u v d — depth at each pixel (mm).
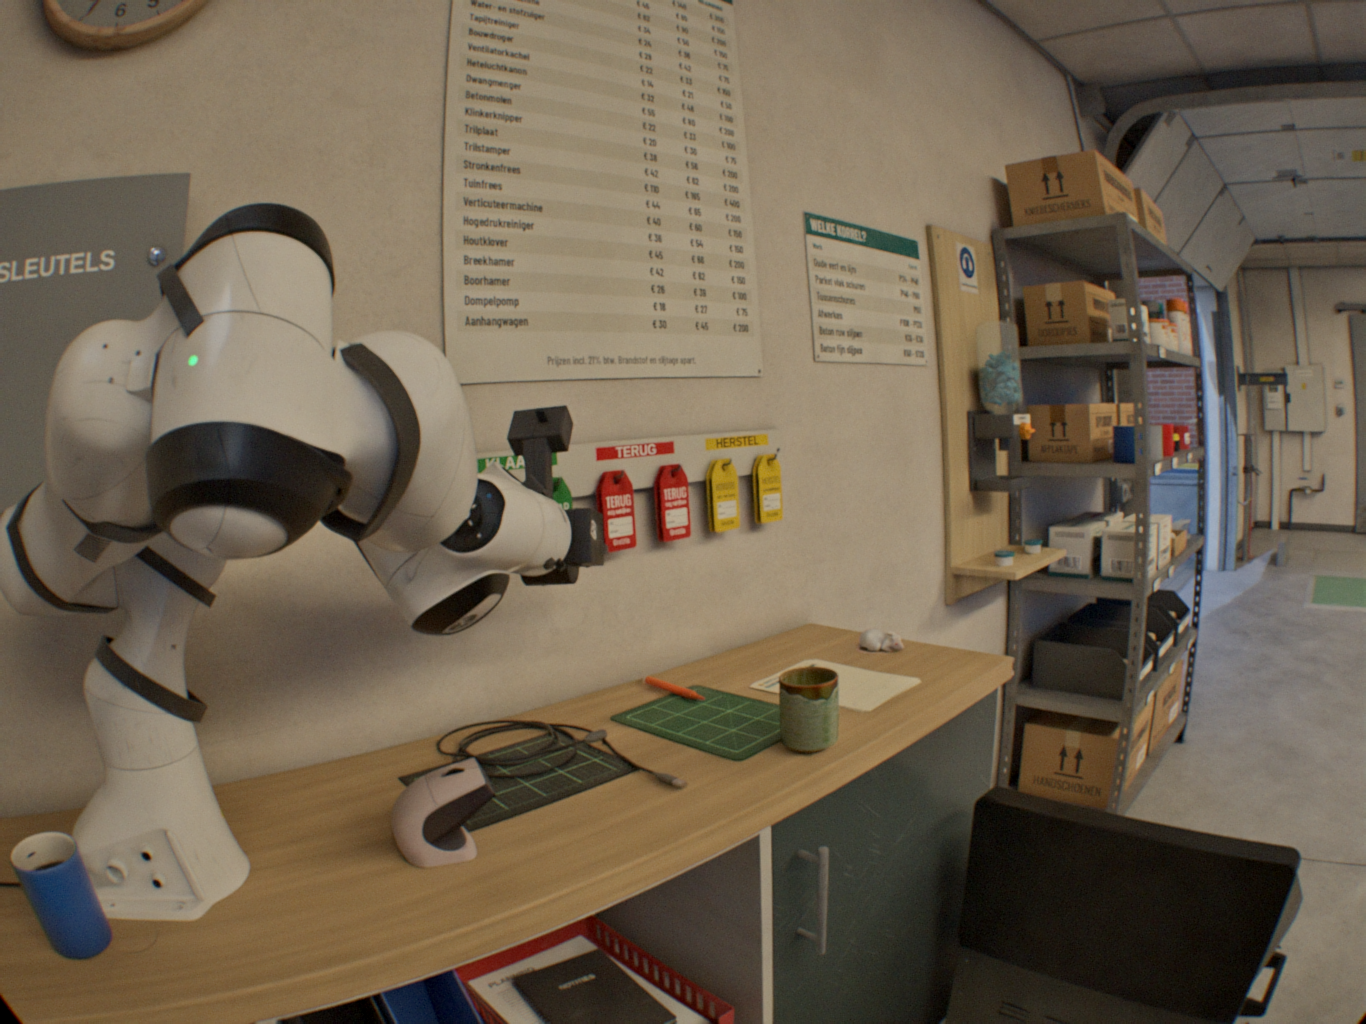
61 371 326
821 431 1510
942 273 1780
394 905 579
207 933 481
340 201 883
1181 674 2382
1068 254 2254
